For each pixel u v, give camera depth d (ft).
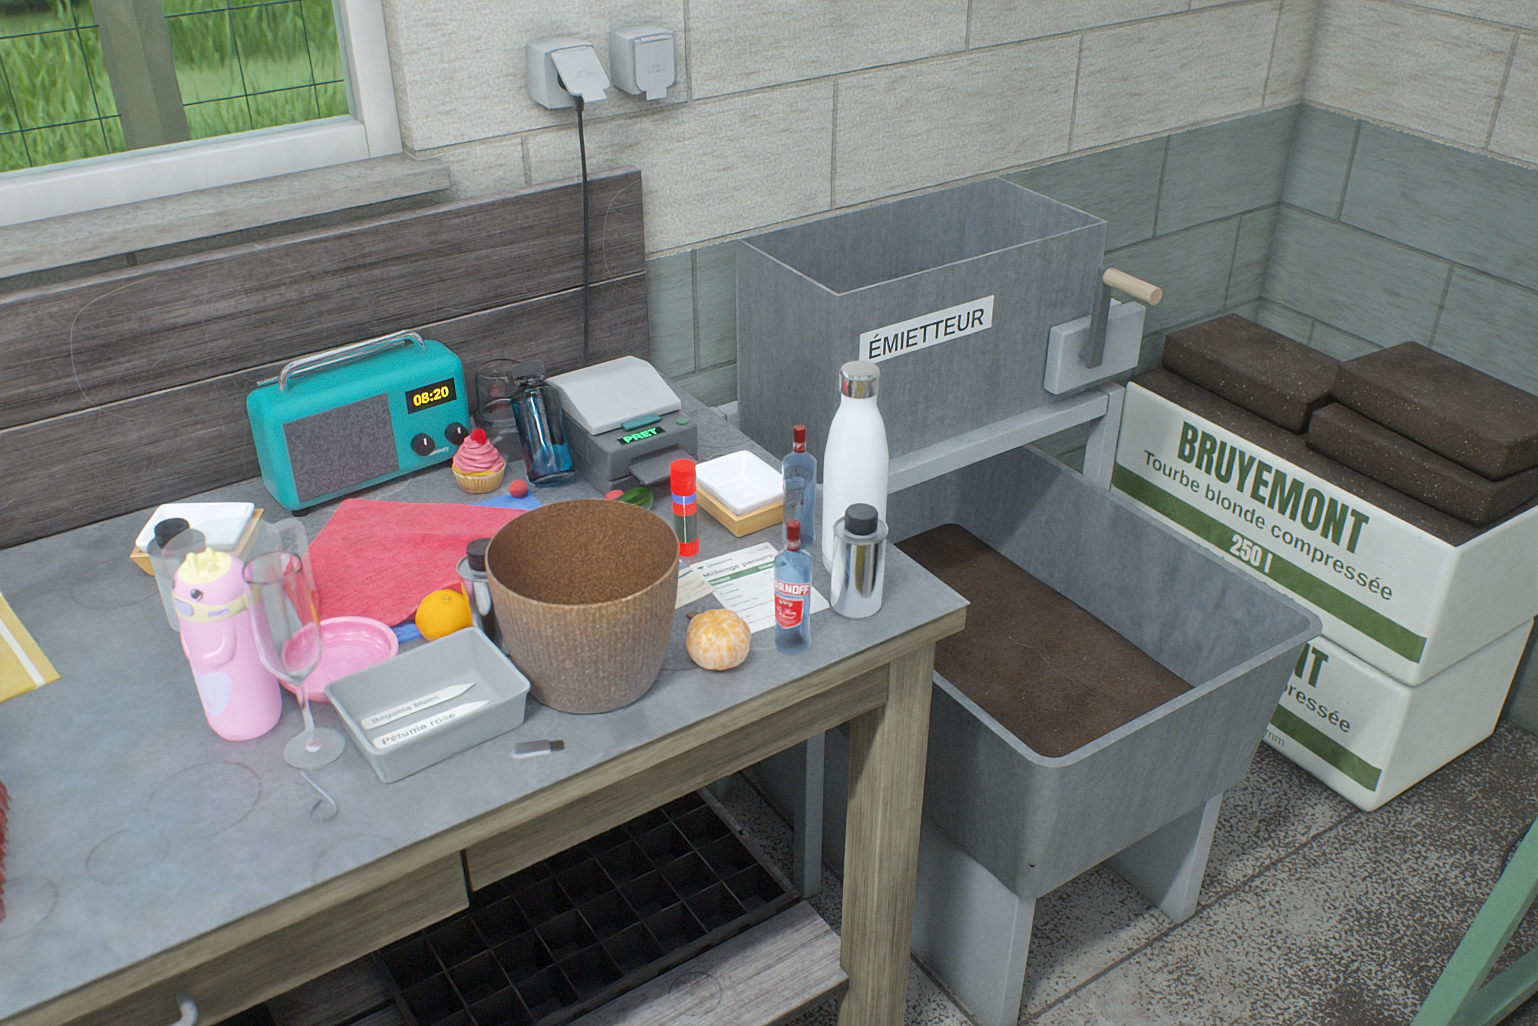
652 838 6.810
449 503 5.631
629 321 6.520
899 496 8.147
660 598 4.333
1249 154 8.794
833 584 4.945
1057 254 6.607
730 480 5.636
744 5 6.262
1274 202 9.171
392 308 5.812
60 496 5.381
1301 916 7.567
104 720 4.497
